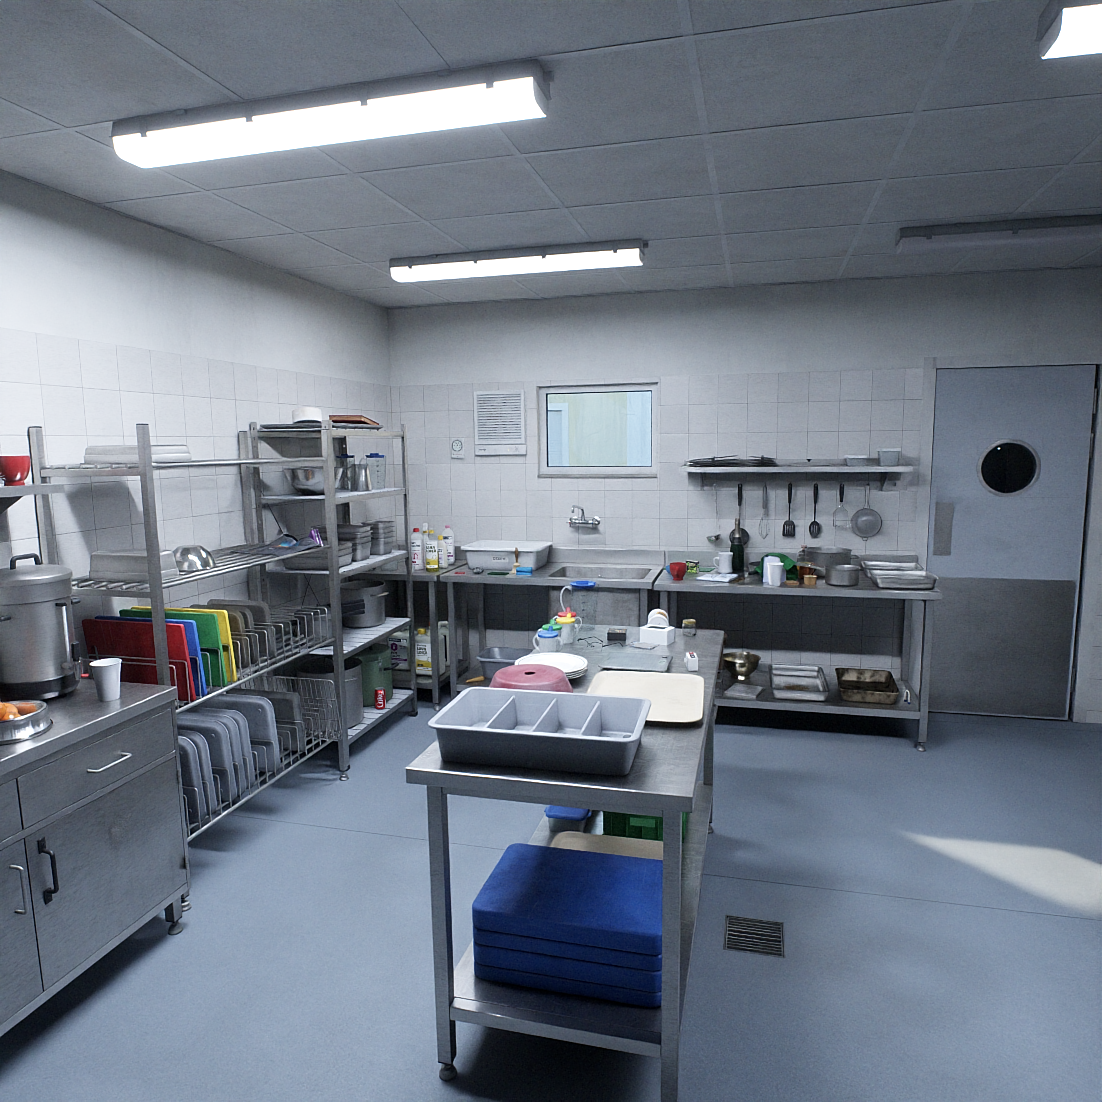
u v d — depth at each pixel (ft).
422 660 16.554
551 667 7.919
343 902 9.359
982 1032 7.125
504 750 6.215
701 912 9.067
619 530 16.727
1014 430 14.553
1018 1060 6.786
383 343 17.226
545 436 17.055
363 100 6.520
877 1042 7.035
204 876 9.956
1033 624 14.920
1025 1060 6.784
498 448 17.049
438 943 6.517
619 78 6.544
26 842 6.780
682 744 6.667
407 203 9.852
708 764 10.784
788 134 7.783
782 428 15.601
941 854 10.246
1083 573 14.661
